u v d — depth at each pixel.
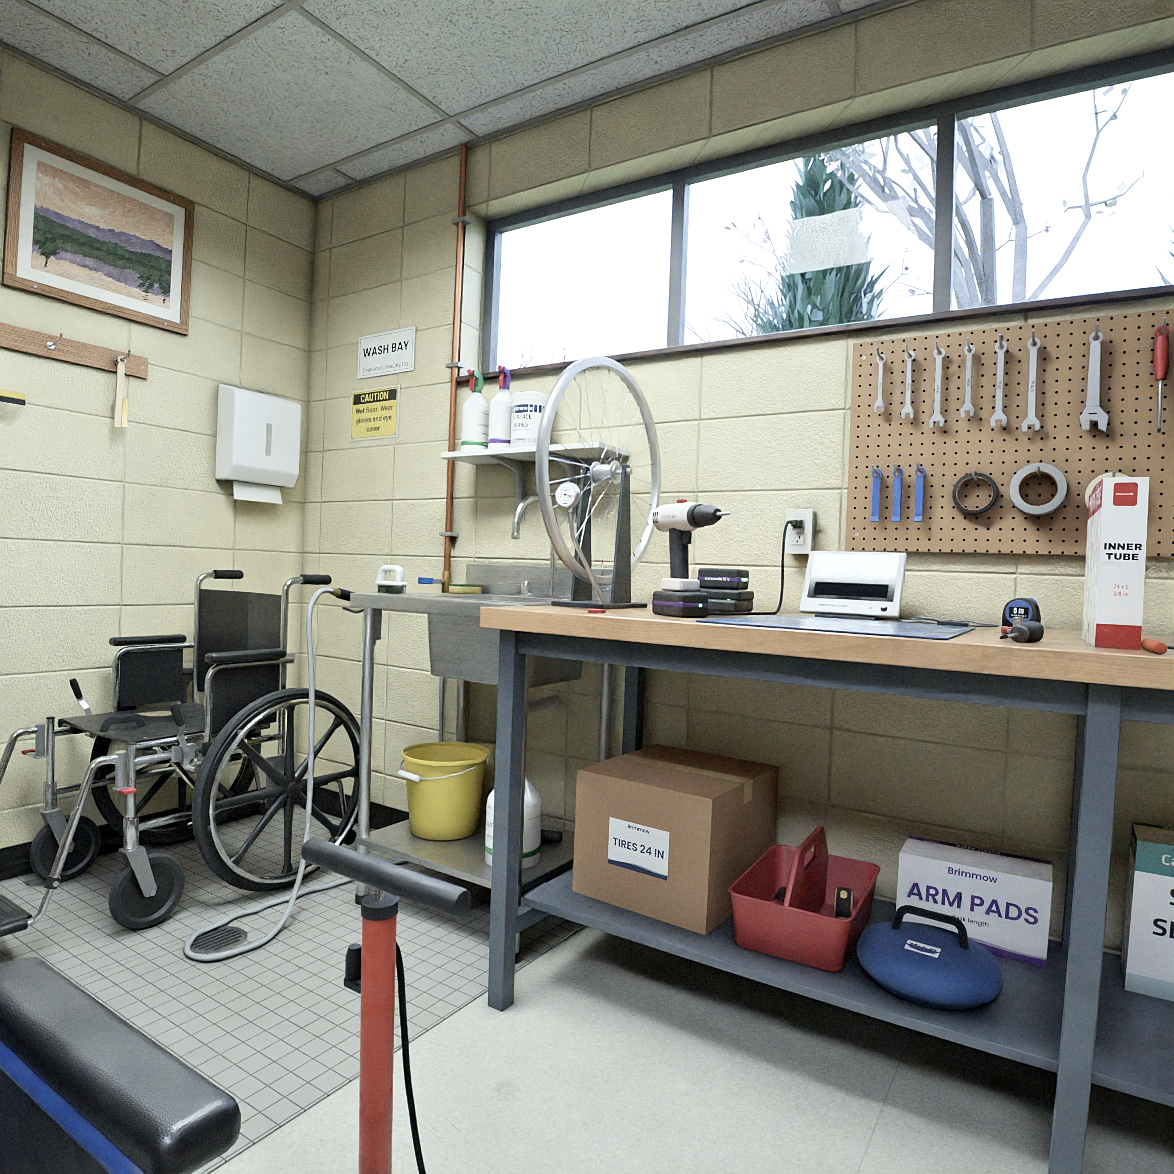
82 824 2.268
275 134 2.568
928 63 1.818
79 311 2.328
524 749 1.894
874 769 1.890
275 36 2.068
